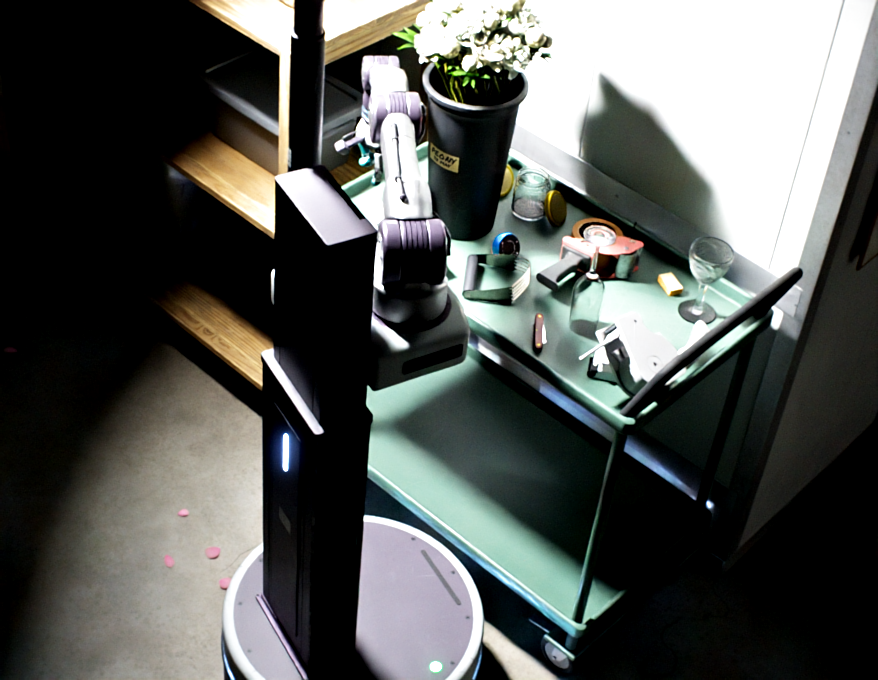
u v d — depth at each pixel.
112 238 3.851
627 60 2.849
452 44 2.586
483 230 2.913
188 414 3.591
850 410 3.458
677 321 2.783
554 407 3.379
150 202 3.755
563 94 3.013
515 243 2.861
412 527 3.381
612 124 2.955
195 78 3.577
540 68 3.025
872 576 3.374
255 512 3.376
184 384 3.667
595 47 2.892
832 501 3.544
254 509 3.382
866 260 2.857
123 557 3.245
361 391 2.339
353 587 2.650
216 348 3.569
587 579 2.835
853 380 3.339
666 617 3.242
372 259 2.163
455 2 2.609
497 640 3.161
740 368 2.873
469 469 3.251
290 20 2.921
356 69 3.447
